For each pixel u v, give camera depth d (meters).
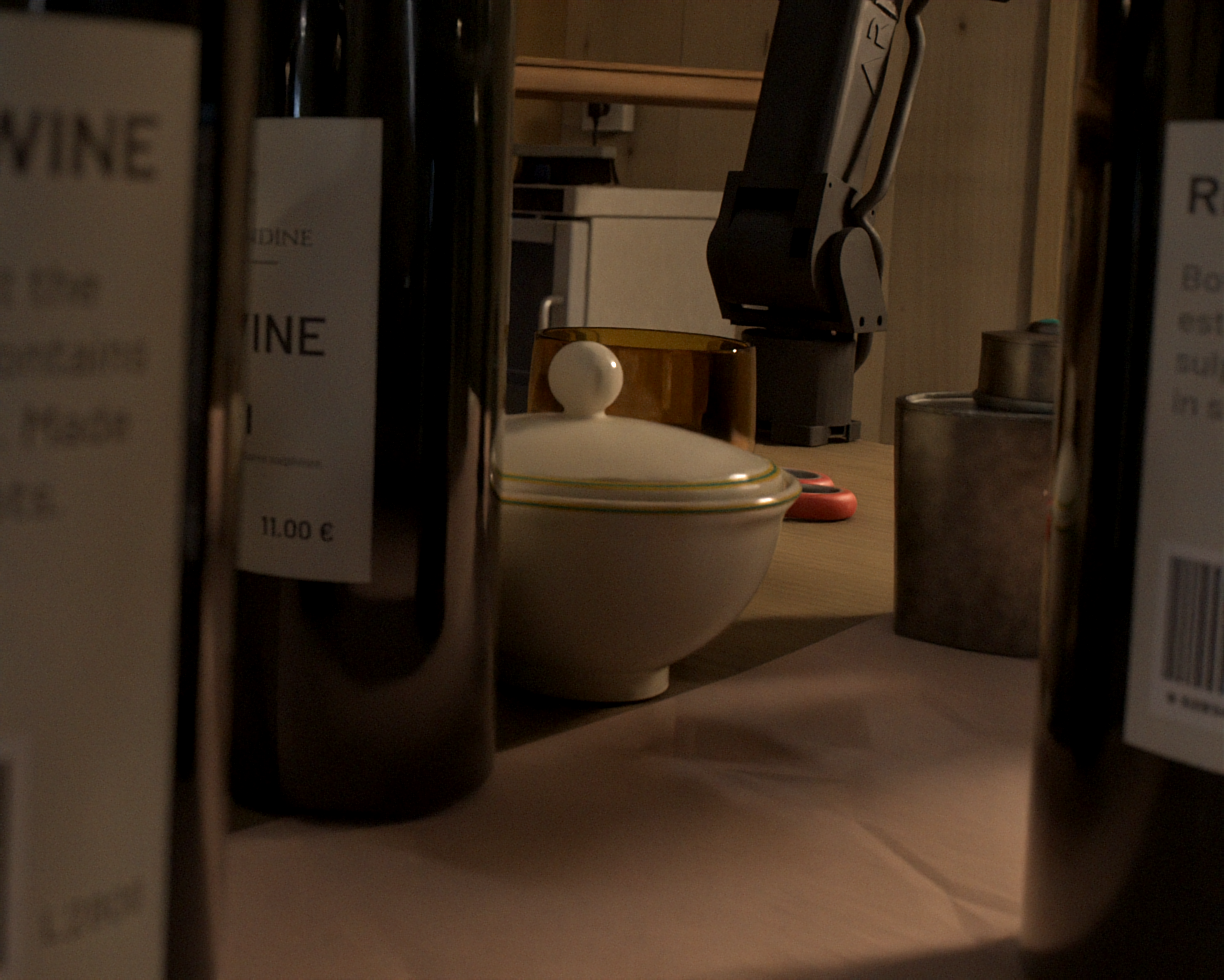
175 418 0.148
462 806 0.340
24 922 0.140
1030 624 0.465
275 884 0.299
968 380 2.227
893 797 0.354
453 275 0.328
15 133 0.135
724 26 2.516
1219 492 0.231
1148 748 0.240
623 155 2.663
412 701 0.328
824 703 0.417
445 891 0.299
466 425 0.332
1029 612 0.465
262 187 0.329
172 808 0.152
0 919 0.139
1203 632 0.233
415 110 0.323
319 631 0.327
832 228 0.830
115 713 0.144
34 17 0.135
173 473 0.148
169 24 0.144
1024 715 0.414
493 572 0.345
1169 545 0.237
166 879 0.152
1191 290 0.235
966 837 0.333
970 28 2.221
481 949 0.277
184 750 0.153
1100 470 0.250
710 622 0.396
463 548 0.333
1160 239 0.239
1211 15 0.233
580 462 0.393
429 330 0.326
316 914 0.287
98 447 0.141
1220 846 0.232
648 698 0.419
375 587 0.326
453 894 0.298
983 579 0.467
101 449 0.141
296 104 0.325
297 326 0.326
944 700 0.423
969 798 0.355
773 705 0.414
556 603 0.389
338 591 0.326
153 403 0.145
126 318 0.142
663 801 0.346
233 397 0.160
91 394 0.140
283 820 0.329
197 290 0.150
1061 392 0.264
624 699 0.410
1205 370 0.233
